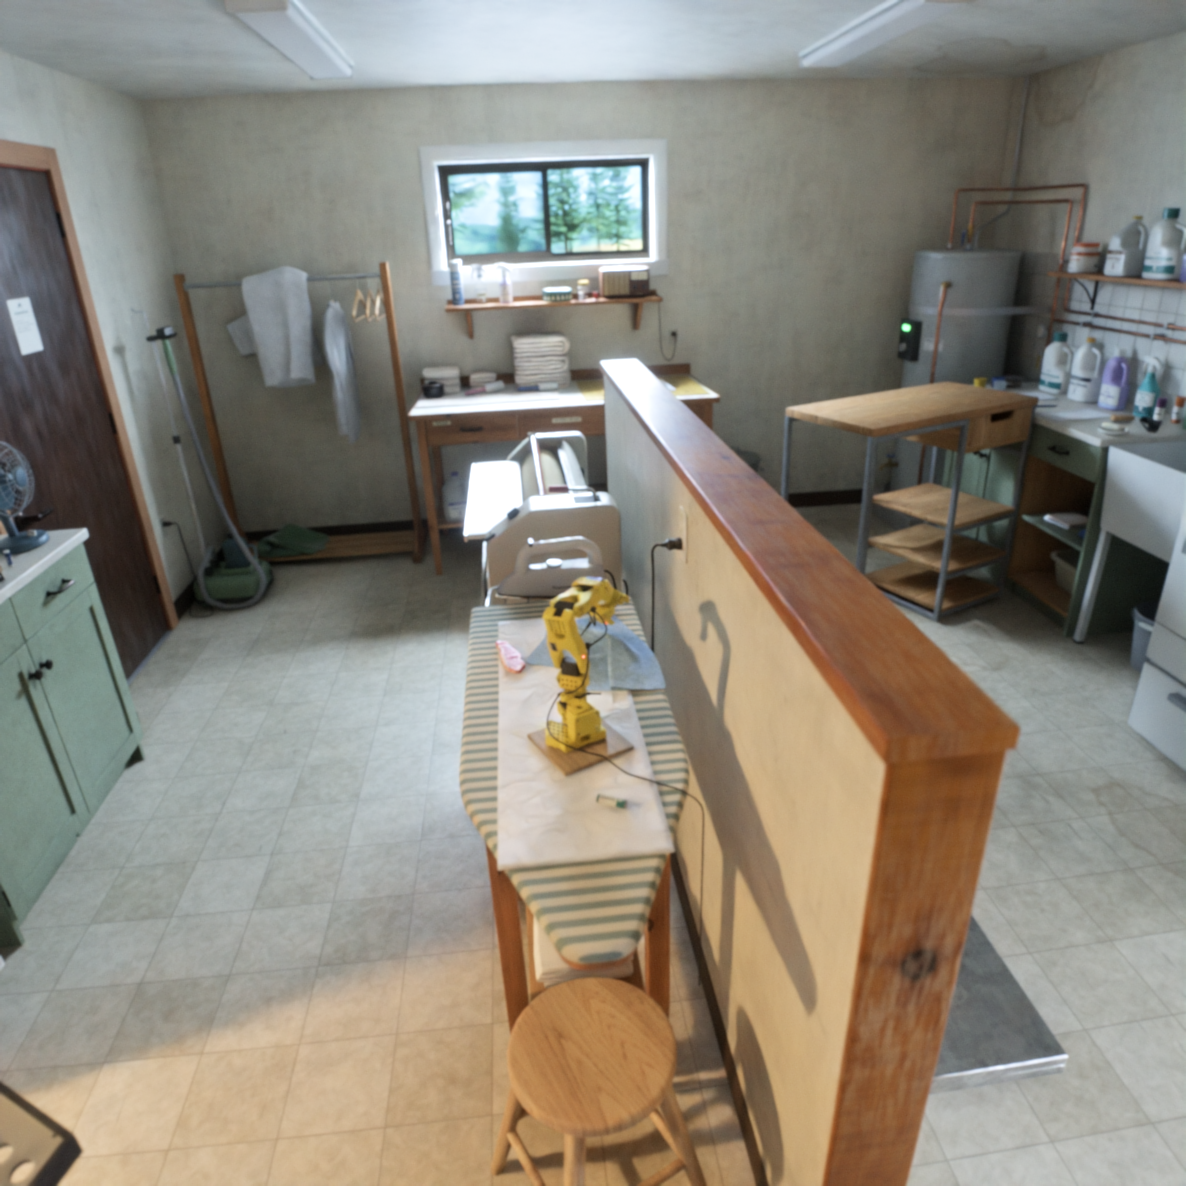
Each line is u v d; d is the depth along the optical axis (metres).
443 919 2.232
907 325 4.531
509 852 1.202
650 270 4.611
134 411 3.762
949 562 3.744
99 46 2.902
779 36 3.310
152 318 4.020
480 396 4.394
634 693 1.606
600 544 2.360
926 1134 1.641
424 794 2.738
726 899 1.667
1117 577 3.472
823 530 4.916
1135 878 2.257
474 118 4.212
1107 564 3.439
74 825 2.451
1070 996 1.921
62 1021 1.953
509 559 2.348
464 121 4.212
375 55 3.362
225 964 2.107
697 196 4.488
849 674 0.919
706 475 1.663
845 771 0.954
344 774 2.855
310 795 2.752
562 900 1.115
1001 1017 1.794
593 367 4.812
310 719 3.190
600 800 1.288
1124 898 2.192
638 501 2.486
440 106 4.171
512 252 4.600
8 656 2.201
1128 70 3.583
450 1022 1.933
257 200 4.253
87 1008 1.987
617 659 1.688
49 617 2.412
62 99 3.260
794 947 1.211
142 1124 1.712
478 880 2.364
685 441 1.929
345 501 4.975
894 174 4.549
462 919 2.230
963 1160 1.589
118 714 2.795
